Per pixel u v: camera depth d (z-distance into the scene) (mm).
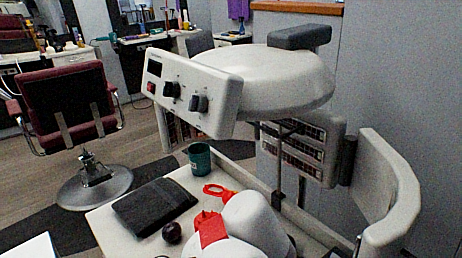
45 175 2485
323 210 1356
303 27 723
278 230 426
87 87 1736
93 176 2235
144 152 2747
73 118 1769
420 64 831
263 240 406
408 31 827
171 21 3933
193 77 484
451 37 758
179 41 3754
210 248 369
